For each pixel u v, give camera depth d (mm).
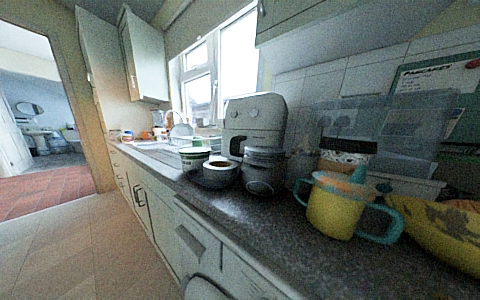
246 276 193
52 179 1913
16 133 2285
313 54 440
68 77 1196
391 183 239
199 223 270
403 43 365
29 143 3328
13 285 657
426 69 346
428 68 344
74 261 782
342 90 467
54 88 3111
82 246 879
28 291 636
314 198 174
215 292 255
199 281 297
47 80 2562
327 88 493
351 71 443
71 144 3612
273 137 352
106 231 1010
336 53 430
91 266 757
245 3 616
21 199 1392
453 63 320
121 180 1184
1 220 1087
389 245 151
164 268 759
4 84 2931
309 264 127
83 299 613
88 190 1629
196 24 856
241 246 199
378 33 339
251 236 169
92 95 1342
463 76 316
